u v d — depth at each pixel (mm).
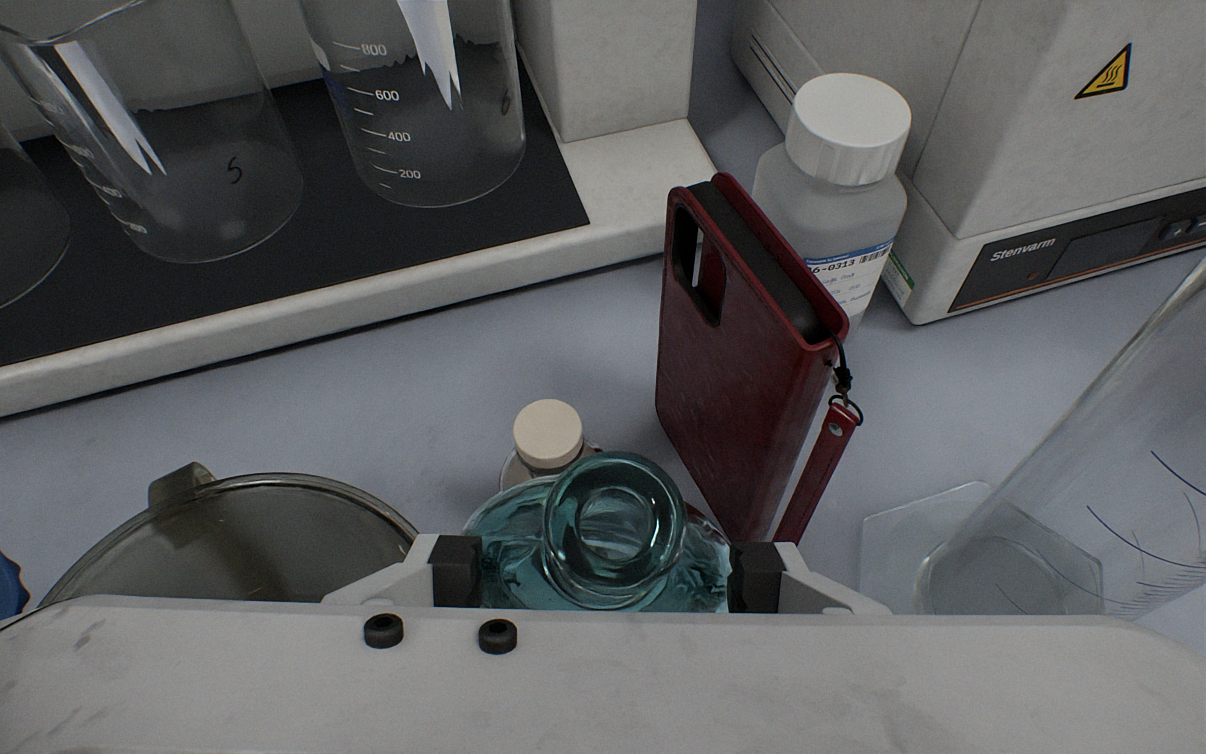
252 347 420
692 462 383
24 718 97
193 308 403
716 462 349
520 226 435
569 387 425
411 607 130
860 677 115
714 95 568
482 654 117
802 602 161
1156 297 461
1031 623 131
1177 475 192
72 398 408
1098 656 121
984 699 110
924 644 123
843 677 115
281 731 98
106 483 392
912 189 400
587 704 107
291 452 403
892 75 389
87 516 382
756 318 255
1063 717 107
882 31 387
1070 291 463
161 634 117
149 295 408
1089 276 453
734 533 363
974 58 329
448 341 443
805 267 251
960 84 342
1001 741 102
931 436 408
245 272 417
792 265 257
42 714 98
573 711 105
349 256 423
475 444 405
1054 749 100
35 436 407
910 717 106
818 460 272
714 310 326
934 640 125
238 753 94
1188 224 432
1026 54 300
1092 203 387
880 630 127
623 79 452
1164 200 407
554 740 99
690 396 348
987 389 424
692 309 306
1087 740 102
